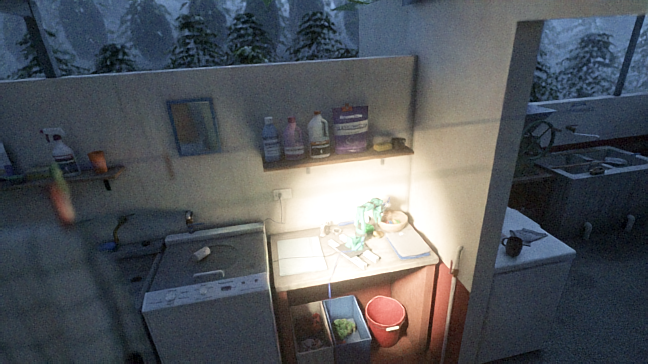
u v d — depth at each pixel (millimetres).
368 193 2323
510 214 2388
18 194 1849
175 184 2012
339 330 2497
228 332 1755
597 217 3497
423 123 2047
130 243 2093
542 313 2134
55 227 499
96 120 1783
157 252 2064
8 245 486
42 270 501
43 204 1898
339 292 2632
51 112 1724
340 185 2251
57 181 749
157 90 1787
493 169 1479
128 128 1832
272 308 1756
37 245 492
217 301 1655
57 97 1702
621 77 3743
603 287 2864
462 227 1769
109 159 1876
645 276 2962
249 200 548
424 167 2109
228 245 2024
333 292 2619
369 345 2223
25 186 1702
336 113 1944
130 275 2091
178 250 1999
